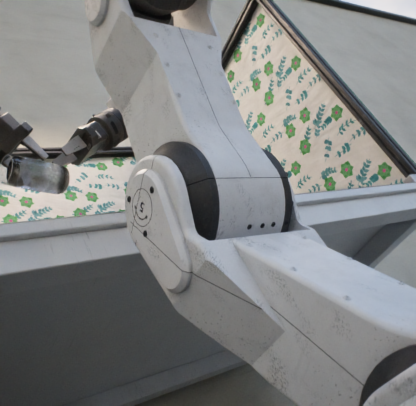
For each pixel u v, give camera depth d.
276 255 0.474
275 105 1.660
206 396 1.544
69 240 0.661
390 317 0.381
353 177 1.428
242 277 0.468
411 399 0.305
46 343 0.896
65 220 0.667
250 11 1.709
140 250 0.555
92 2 0.634
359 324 0.385
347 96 1.390
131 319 0.992
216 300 0.476
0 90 2.065
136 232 0.544
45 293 0.760
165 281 0.503
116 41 0.618
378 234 1.309
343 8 4.934
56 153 1.791
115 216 0.710
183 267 0.480
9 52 2.255
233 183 0.528
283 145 1.643
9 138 1.032
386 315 0.383
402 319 0.379
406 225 1.243
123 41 0.612
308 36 4.004
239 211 0.529
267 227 0.564
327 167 1.502
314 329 0.419
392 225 1.274
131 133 0.642
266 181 0.562
